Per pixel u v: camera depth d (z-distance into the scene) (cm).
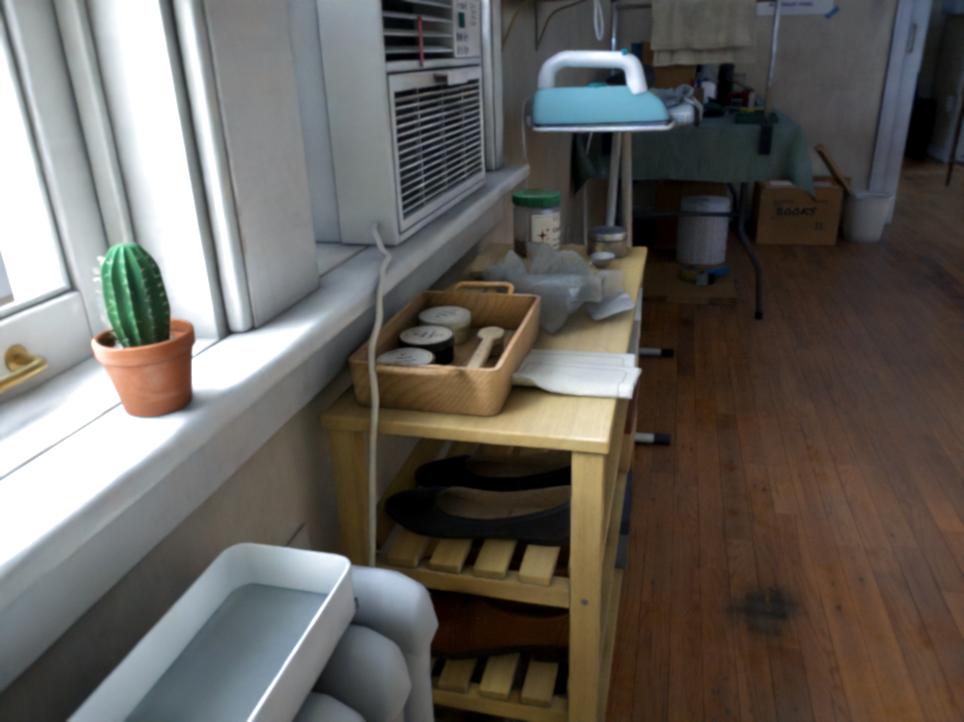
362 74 87.8
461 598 97.9
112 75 59.1
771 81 256.8
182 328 53.9
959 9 610.3
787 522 170.2
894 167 422.0
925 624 139.2
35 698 48.8
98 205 62.8
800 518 171.4
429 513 90.2
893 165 421.7
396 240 94.8
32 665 48.4
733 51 258.7
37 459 46.9
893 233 416.9
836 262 366.8
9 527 39.9
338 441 82.1
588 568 80.2
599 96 151.8
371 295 80.0
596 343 97.7
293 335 66.1
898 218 450.9
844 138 418.9
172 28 57.6
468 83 129.7
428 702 62.1
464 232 135.0
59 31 57.8
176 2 56.8
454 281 126.5
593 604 81.9
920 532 165.1
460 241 132.8
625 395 81.5
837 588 149.2
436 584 86.3
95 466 45.6
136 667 45.7
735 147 263.1
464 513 93.0
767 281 341.7
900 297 314.2
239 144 63.2
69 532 40.8
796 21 403.4
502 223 172.4
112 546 52.3
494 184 137.5
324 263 88.9
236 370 59.0
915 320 288.2
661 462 196.6
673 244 400.9
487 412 78.8
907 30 391.6
